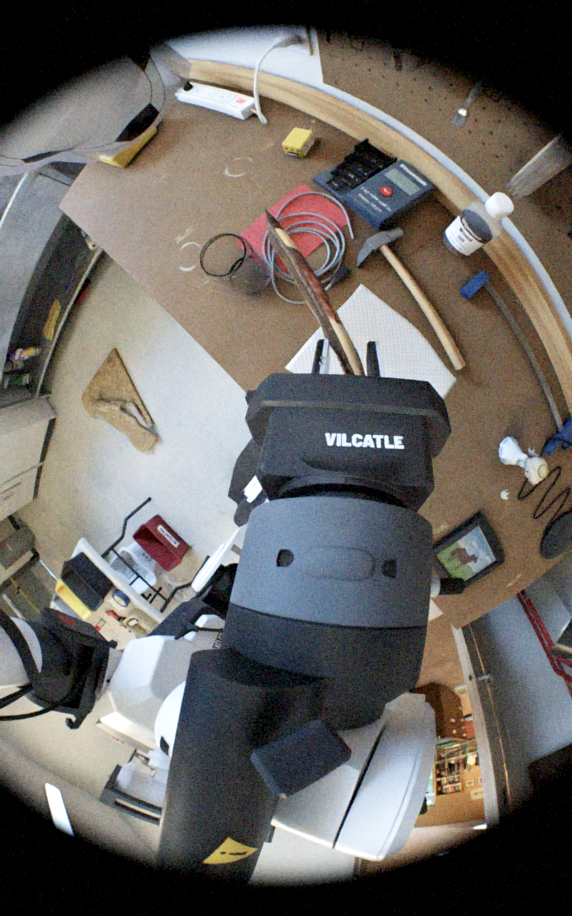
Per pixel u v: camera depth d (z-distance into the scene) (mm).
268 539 91
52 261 1098
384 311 376
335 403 130
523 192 105
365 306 381
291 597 74
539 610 949
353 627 65
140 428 1525
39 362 1413
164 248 399
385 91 102
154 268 418
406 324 375
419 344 382
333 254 357
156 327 1363
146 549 1812
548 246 154
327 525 83
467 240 241
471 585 525
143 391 1528
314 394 135
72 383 1639
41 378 1469
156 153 297
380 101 126
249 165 302
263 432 161
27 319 1307
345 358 177
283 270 384
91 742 1572
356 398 129
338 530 81
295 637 66
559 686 472
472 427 407
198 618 399
